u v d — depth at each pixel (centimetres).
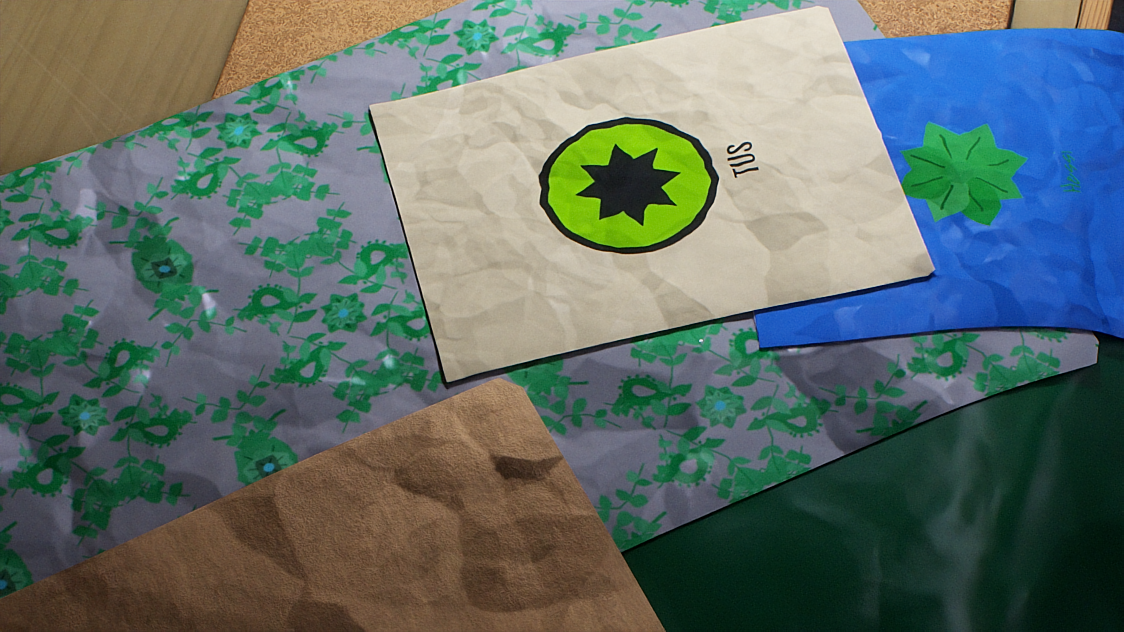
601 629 90.1
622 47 102.8
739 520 91.7
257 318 97.5
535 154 100.3
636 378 94.8
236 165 101.6
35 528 93.7
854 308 95.8
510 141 100.8
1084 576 93.2
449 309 96.8
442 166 100.6
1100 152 100.1
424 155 101.0
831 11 103.5
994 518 91.6
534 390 94.9
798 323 95.5
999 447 93.1
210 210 100.4
